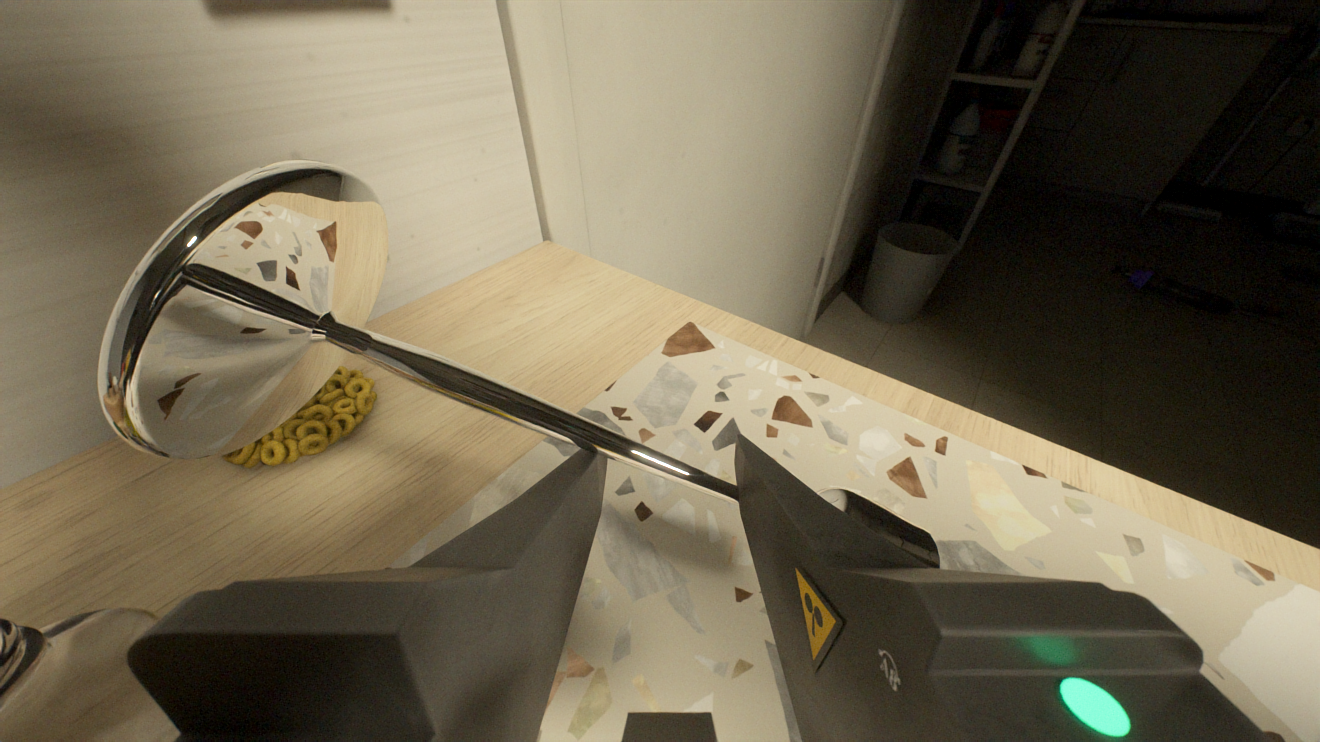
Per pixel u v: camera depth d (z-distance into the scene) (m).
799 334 1.449
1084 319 1.585
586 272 0.362
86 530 0.189
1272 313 1.633
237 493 0.204
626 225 0.513
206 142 0.221
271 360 0.086
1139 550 0.190
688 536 0.191
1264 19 2.020
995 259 1.920
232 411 0.085
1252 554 0.190
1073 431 1.184
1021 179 2.544
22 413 0.209
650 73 0.446
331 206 0.086
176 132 0.212
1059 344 1.471
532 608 0.076
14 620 0.163
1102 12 2.158
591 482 0.105
